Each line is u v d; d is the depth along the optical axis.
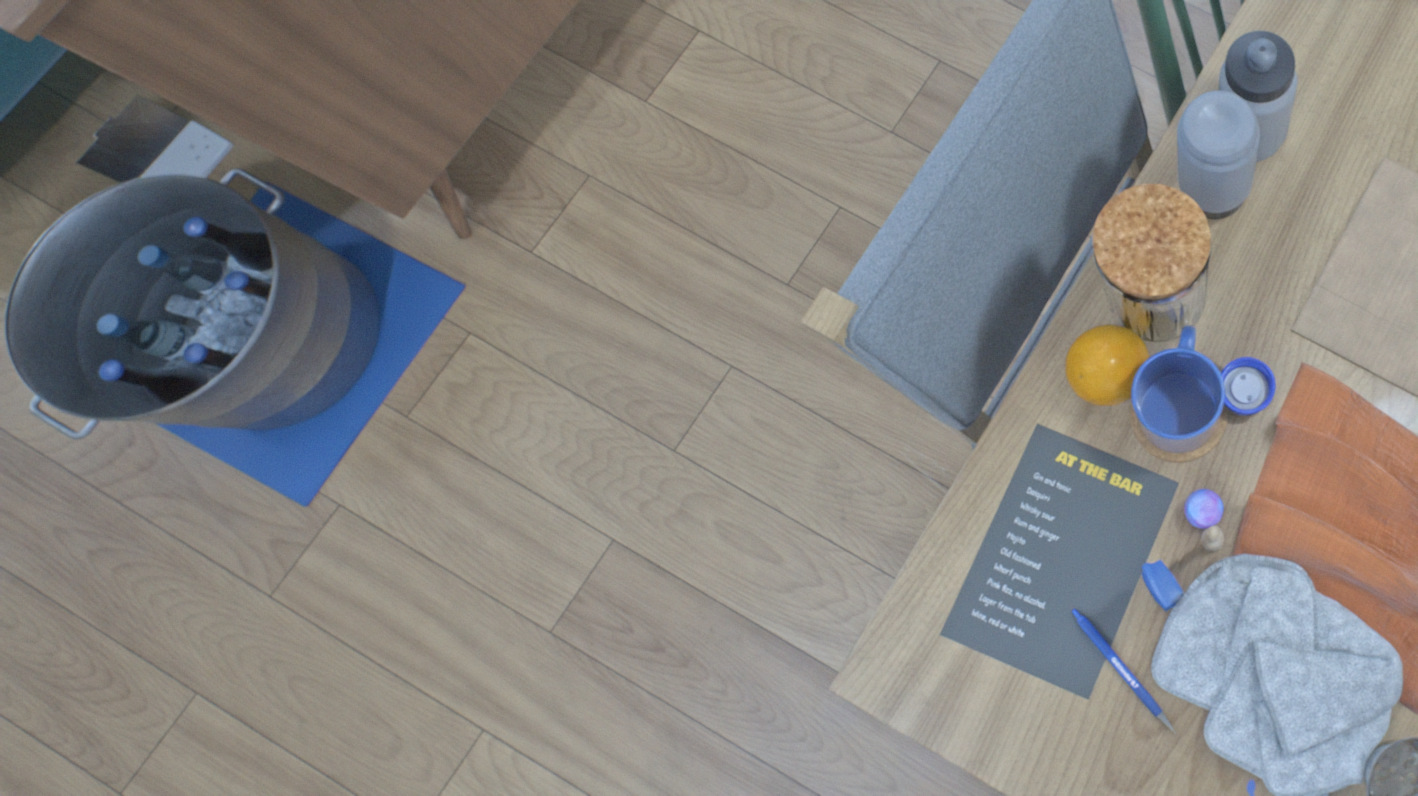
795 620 1.708
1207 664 0.992
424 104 1.590
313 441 1.753
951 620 0.999
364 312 1.768
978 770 0.965
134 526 1.715
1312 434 1.026
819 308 0.903
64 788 1.612
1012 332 1.186
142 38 1.216
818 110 1.942
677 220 1.879
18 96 1.744
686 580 1.719
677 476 1.762
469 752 1.642
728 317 1.835
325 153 1.484
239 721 1.644
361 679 1.665
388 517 1.731
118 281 1.678
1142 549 1.021
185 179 1.609
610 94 1.938
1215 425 0.989
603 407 1.788
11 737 1.628
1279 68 0.982
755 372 1.812
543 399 1.789
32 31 1.111
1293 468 1.044
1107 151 1.211
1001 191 1.024
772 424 1.789
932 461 1.781
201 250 1.756
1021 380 1.061
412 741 1.644
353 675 1.666
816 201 1.896
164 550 1.707
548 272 1.847
